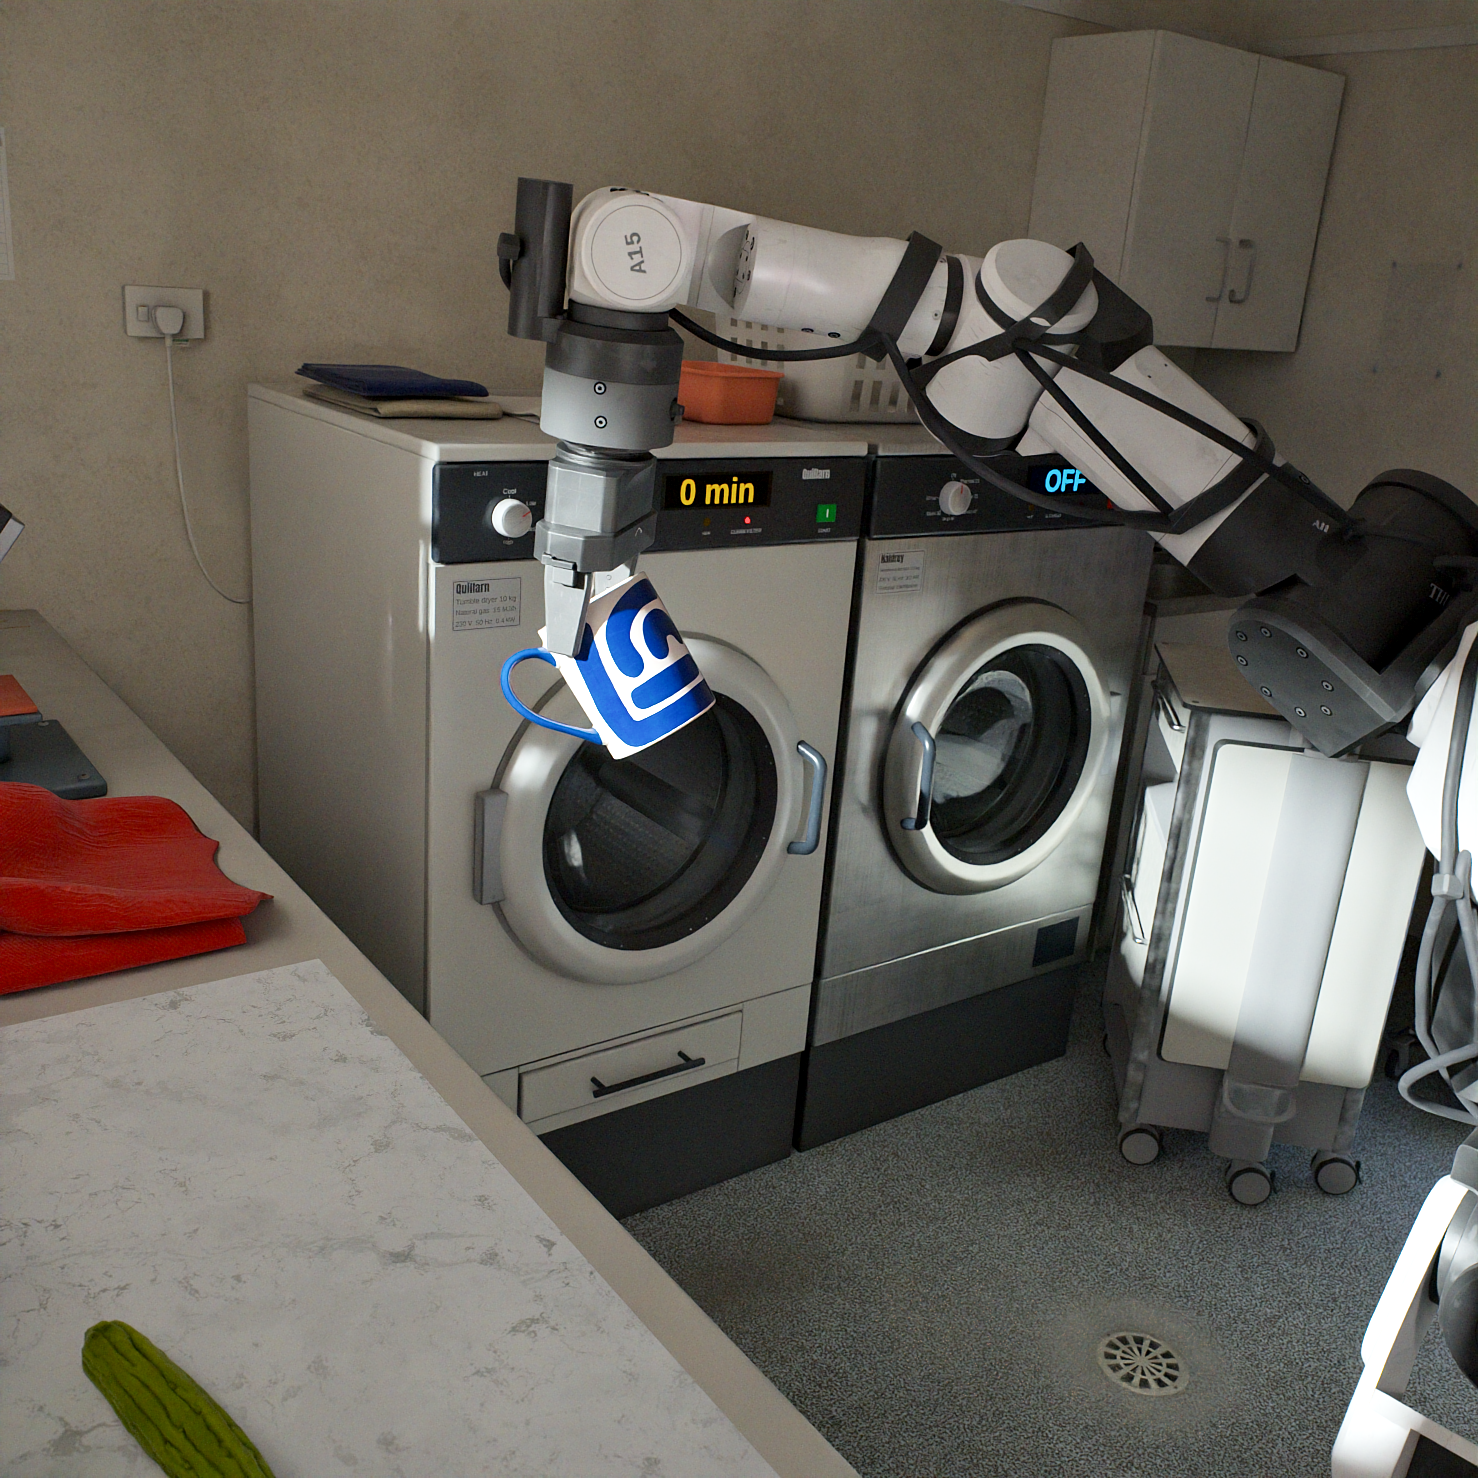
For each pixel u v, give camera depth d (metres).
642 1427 0.772
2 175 2.072
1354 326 3.380
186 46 2.162
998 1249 2.363
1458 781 0.784
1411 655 0.857
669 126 2.669
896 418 2.454
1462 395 3.197
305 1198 0.933
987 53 3.053
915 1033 2.667
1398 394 3.314
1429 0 3.147
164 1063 1.070
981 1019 2.774
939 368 0.958
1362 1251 2.431
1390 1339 0.889
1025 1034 2.874
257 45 2.219
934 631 2.371
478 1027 2.062
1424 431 3.276
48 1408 0.752
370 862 2.116
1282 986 2.352
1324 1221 2.503
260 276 2.322
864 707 2.328
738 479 2.038
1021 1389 2.065
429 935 1.970
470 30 2.403
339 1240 0.897
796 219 2.894
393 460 1.870
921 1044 2.688
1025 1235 2.403
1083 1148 2.662
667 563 2.018
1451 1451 0.882
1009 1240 2.387
